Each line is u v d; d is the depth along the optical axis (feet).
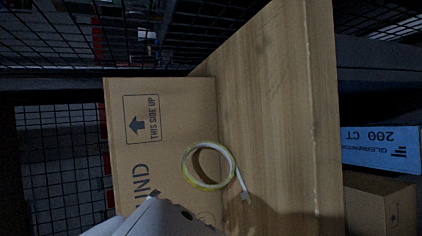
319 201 0.606
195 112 1.205
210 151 1.256
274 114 0.756
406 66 1.035
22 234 2.025
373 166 1.922
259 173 0.882
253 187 0.939
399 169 1.722
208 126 1.242
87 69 2.531
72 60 11.329
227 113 1.139
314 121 0.597
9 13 10.200
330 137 0.624
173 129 1.160
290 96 0.670
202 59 4.089
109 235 0.313
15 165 2.043
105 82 1.015
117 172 1.058
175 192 1.184
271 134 0.782
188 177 0.967
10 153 1.978
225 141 1.195
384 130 1.810
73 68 2.473
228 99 1.112
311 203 0.621
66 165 11.216
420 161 1.605
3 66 2.210
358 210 2.188
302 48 0.606
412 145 1.623
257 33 0.812
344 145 2.185
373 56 0.923
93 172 11.728
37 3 10.683
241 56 0.945
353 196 2.231
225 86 1.134
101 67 2.592
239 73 0.976
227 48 1.072
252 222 0.972
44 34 10.821
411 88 1.630
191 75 1.755
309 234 0.637
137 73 2.779
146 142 1.107
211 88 1.236
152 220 0.201
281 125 0.724
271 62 0.747
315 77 0.599
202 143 1.129
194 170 1.222
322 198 0.611
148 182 1.122
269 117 0.786
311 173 0.612
